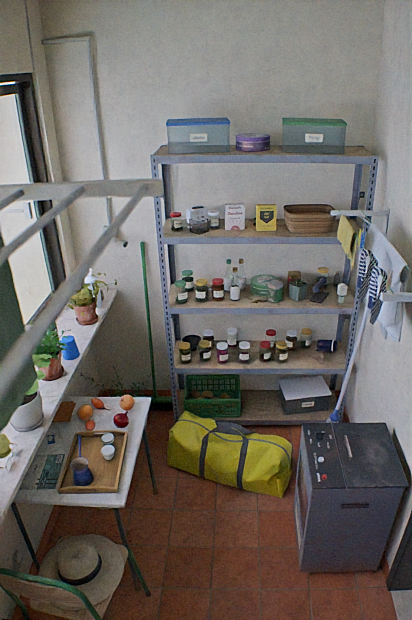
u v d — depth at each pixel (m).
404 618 2.114
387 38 2.254
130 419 2.342
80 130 2.644
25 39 2.170
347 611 2.169
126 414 2.265
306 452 2.144
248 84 2.501
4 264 0.841
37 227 0.712
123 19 2.329
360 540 2.154
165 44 2.397
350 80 2.470
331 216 2.583
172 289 3.055
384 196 2.452
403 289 1.794
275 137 2.649
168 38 2.381
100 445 2.169
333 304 2.845
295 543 2.526
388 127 2.335
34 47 2.282
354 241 2.089
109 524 2.644
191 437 2.863
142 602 2.230
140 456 3.123
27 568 2.268
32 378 0.964
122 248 3.030
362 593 2.248
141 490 2.869
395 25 2.115
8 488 1.675
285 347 3.037
